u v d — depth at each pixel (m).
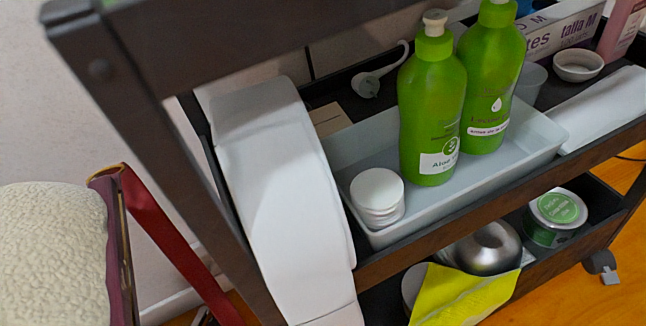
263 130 0.272
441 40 0.331
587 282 0.782
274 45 0.177
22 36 0.421
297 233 0.270
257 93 0.303
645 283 0.764
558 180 0.430
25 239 0.313
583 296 0.765
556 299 0.769
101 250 0.340
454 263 0.715
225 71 0.175
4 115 0.462
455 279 0.663
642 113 0.466
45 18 0.133
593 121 0.469
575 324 0.733
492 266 0.659
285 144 0.269
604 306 0.747
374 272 0.375
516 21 0.532
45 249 0.312
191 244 0.747
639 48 0.547
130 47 0.151
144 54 0.155
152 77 0.162
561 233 0.708
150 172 0.189
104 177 0.409
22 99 0.460
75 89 0.478
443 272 0.675
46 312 0.278
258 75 0.578
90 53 0.144
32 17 0.414
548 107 0.509
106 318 0.294
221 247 0.248
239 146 0.268
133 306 0.321
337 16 0.182
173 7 0.149
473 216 0.392
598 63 0.529
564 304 0.760
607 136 0.422
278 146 0.269
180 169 0.196
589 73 0.510
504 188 0.395
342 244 0.285
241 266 0.271
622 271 0.787
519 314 0.760
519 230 0.784
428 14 0.326
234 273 0.272
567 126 0.469
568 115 0.482
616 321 0.726
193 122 0.510
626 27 0.507
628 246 0.820
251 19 0.165
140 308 0.802
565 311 0.751
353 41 0.613
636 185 0.622
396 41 0.651
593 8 0.532
